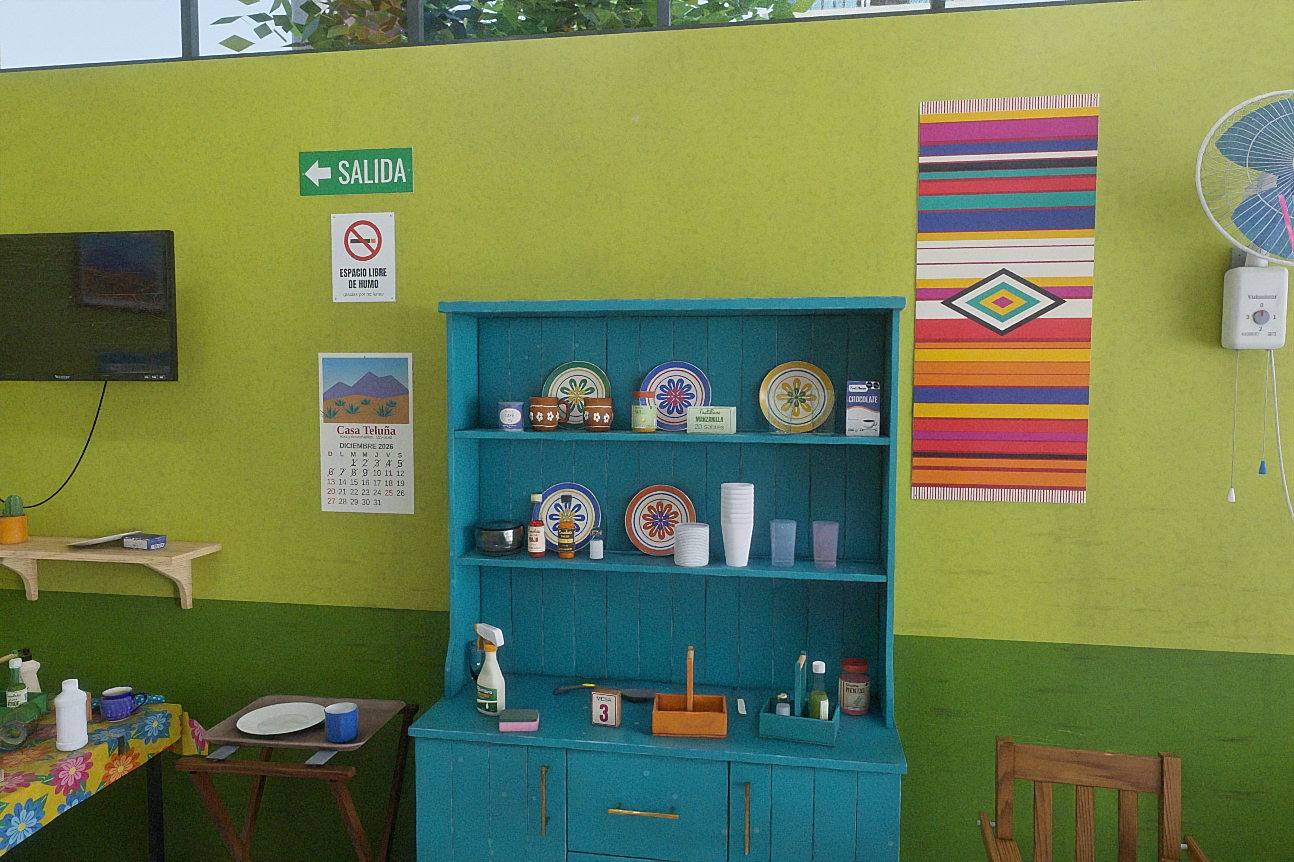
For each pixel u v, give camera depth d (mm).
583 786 2114
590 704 2326
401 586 2628
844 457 2368
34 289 2577
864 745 2074
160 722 2576
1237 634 2246
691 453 2437
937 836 2404
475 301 2294
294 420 2654
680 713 2113
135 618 2787
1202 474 2237
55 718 2548
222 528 2717
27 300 2584
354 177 2571
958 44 2273
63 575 2824
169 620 2767
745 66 2367
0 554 2600
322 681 2690
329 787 2708
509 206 2501
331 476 2641
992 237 2283
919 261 2317
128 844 2843
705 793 2064
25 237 2572
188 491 2729
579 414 2444
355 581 2652
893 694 2167
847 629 2394
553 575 2526
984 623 2350
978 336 2304
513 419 2362
